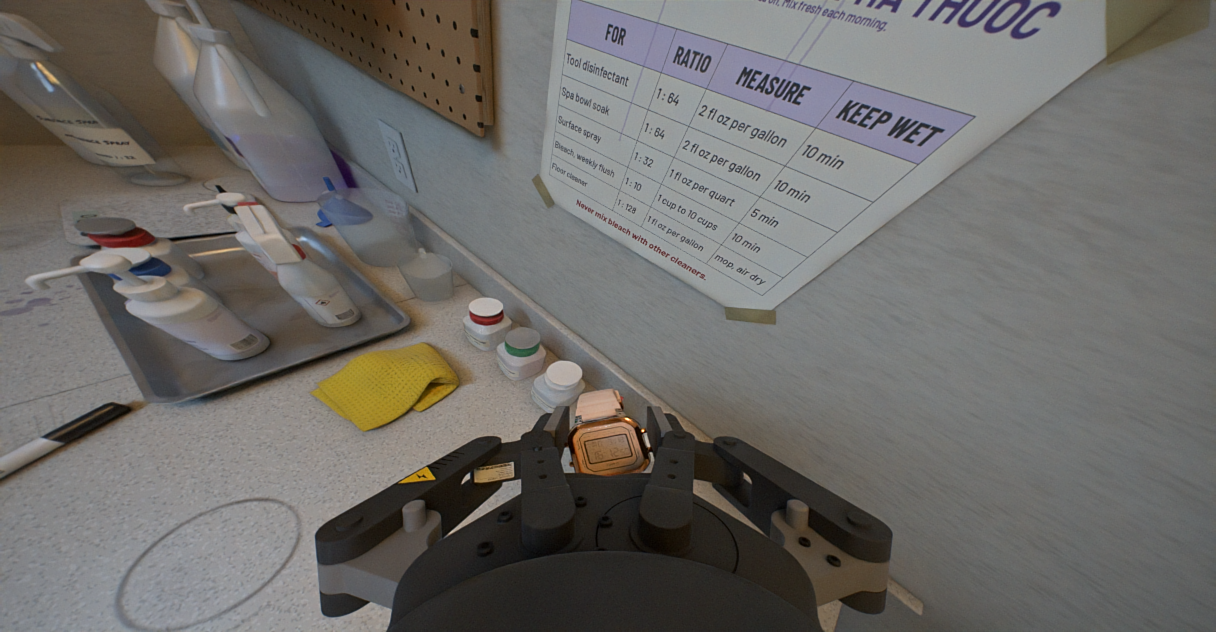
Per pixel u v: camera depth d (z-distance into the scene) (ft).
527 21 0.757
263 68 2.348
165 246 1.375
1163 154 0.351
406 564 0.226
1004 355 0.536
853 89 0.469
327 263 1.790
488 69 0.902
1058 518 0.623
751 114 0.567
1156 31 0.318
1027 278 0.469
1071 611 0.712
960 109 0.416
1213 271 0.371
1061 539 0.641
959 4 0.374
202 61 1.556
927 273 0.541
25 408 1.032
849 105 0.481
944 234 0.500
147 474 0.985
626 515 0.258
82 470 0.958
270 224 1.051
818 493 0.286
